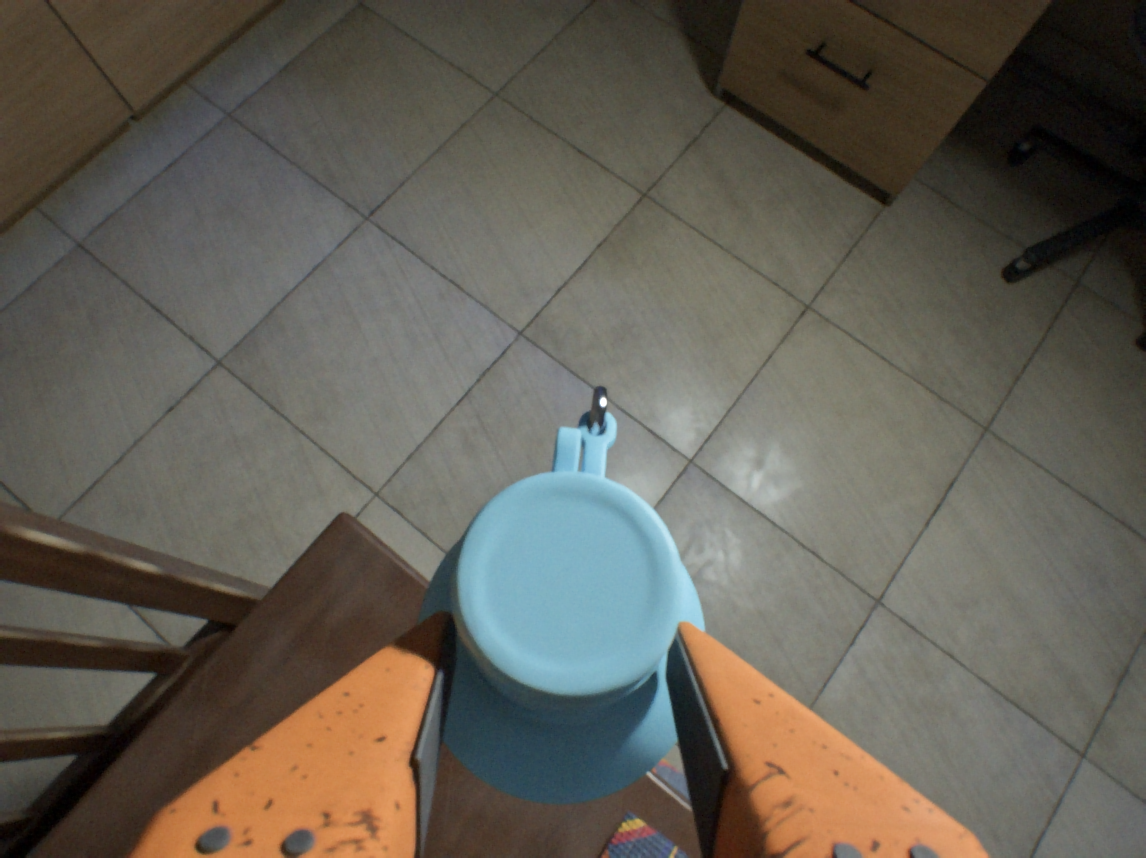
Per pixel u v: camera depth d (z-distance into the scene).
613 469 1.243
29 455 1.222
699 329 1.328
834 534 1.218
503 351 1.305
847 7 1.130
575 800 0.203
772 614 1.175
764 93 1.376
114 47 1.233
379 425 1.255
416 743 0.125
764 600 1.182
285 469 1.227
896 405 1.293
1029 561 1.213
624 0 1.566
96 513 1.195
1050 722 1.135
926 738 1.123
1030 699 1.145
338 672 0.428
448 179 1.413
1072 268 1.391
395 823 0.108
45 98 1.192
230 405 1.259
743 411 1.282
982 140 1.478
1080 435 1.285
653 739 0.186
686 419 1.274
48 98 1.196
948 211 1.423
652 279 1.357
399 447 1.244
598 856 0.402
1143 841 1.085
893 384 1.306
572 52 1.518
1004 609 1.187
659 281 1.356
